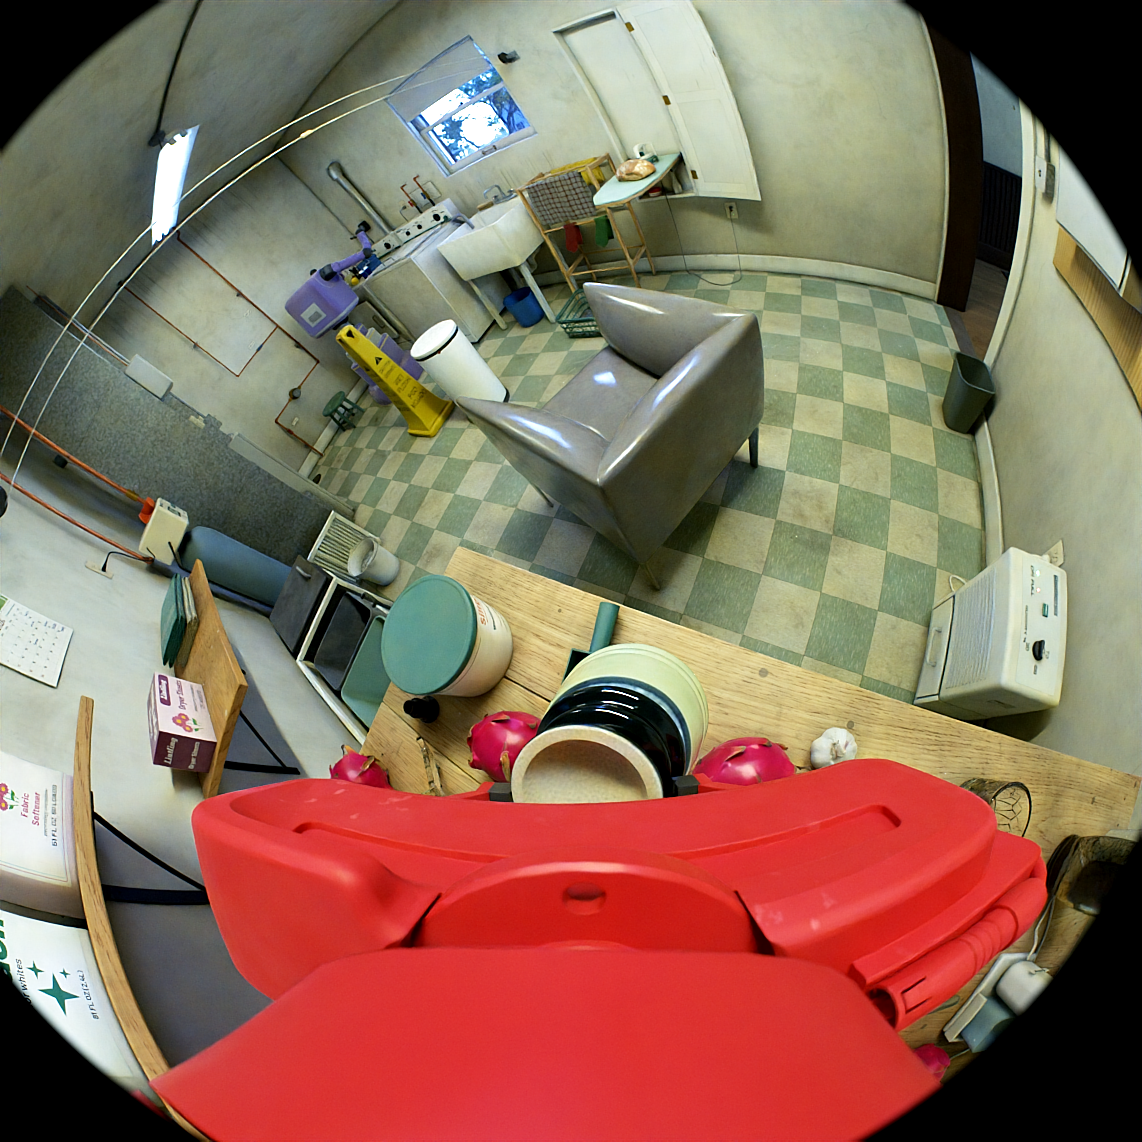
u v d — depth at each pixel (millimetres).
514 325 2643
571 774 135
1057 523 326
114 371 854
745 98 714
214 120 588
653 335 1000
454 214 2103
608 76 874
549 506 1750
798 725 314
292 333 2729
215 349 2215
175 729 377
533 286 2135
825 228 1201
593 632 443
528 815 90
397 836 74
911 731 241
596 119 1198
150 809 293
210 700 487
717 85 642
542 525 1725
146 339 1668
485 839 76
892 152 492
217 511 1496
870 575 983
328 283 2144
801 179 1010
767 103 679
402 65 906
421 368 2998
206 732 429
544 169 1675
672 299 918
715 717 363
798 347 1431
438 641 439
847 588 1016
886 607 917
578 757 134
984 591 491
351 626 1364
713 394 820
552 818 88
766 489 1292
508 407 1055
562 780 136
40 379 529
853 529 1066
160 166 487
